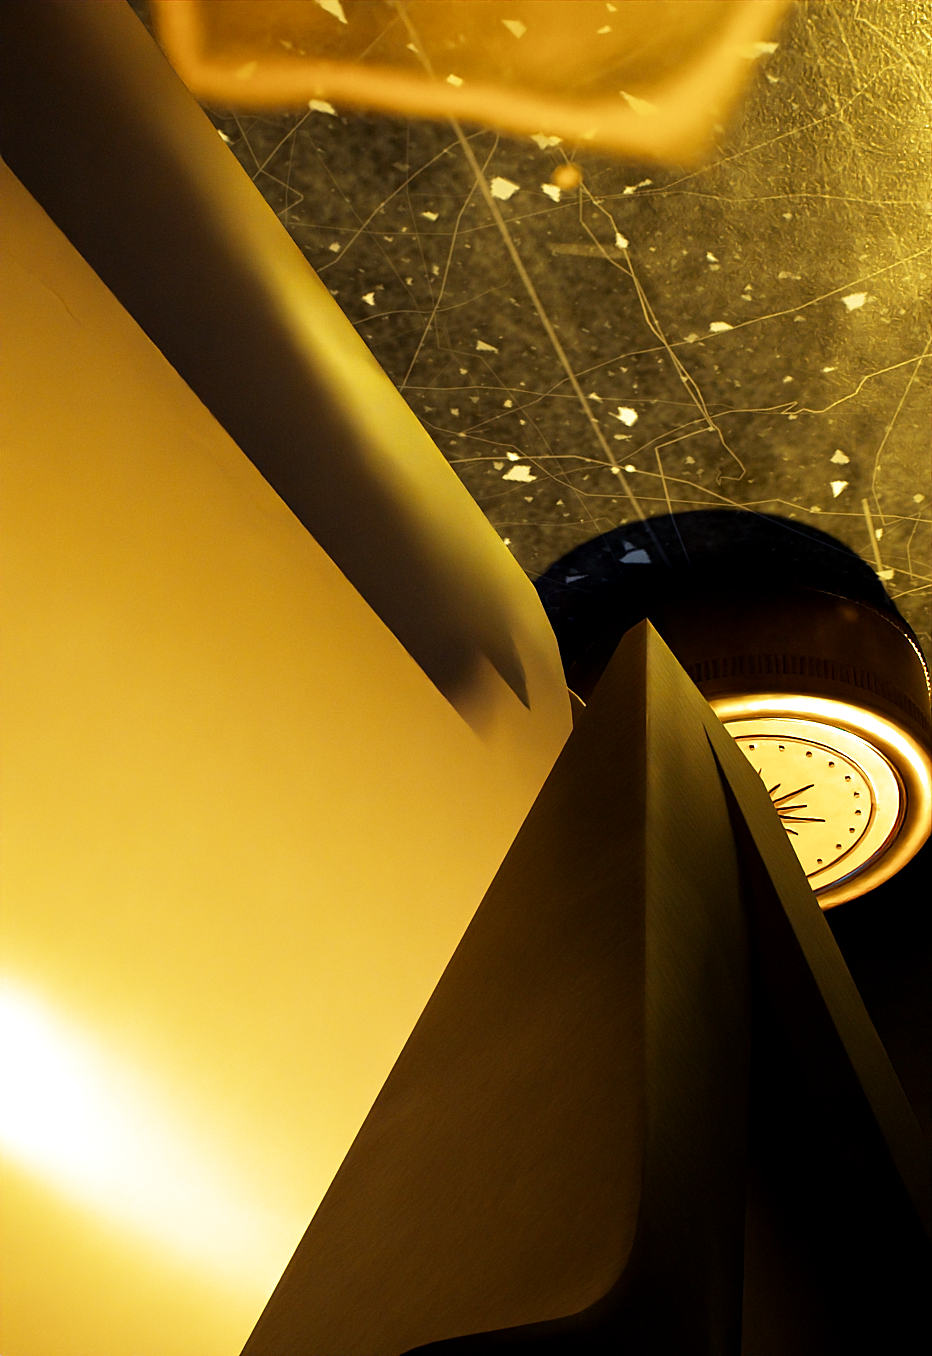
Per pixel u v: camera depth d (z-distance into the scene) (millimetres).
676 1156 64
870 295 239
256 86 215
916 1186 91
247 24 211
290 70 214
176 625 81
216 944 86
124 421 79
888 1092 97
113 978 83
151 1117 87
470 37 212
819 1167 90
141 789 81
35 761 78
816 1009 95
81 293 78
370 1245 70
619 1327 54
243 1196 92
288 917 88
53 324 76
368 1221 72
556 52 214
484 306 239
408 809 93
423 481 99
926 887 327
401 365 246
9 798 77
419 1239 68
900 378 249
